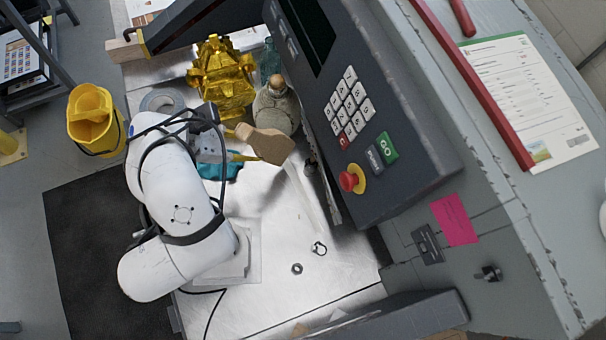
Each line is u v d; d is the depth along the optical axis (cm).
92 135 197.5
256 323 86.2
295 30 69.7
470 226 46.3
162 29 95.1
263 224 95.5
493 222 41.5
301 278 91.0
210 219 44.0
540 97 45.1
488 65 46.3
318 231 95.3
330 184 101.3
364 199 61.5
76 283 167.9
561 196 39.9
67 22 229.5
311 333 71.8
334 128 64.2
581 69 119.2
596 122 44.6
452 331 120.7
